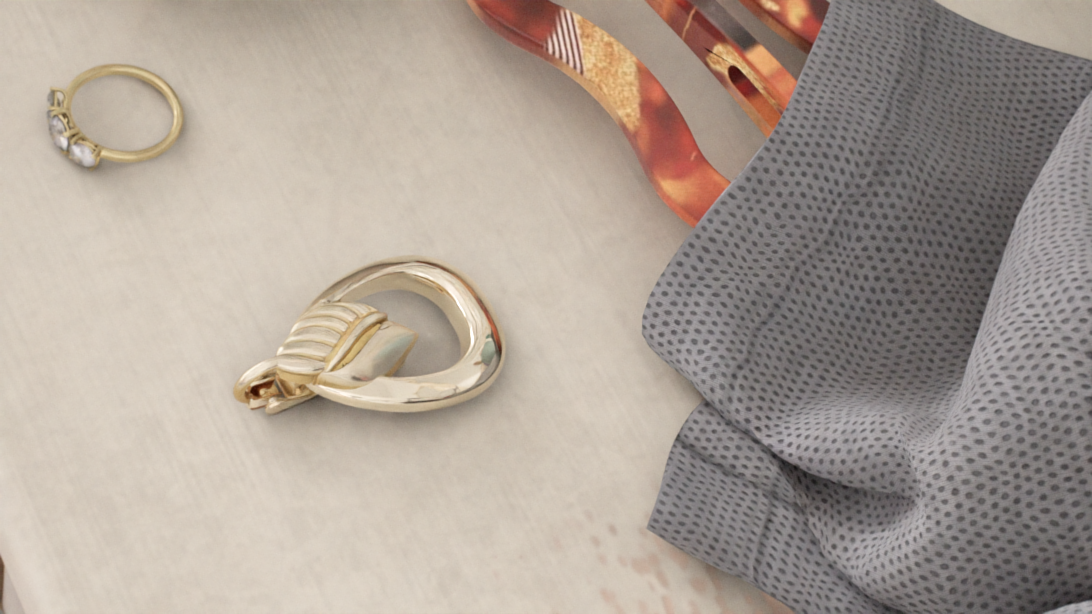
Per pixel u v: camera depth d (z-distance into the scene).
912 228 0.479
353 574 0.442
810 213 0.473
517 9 0.493
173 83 0.488
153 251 0.469
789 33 0.499
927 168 0.482
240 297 0.466
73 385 0.453
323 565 0.442
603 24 0.509
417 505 0.450
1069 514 0.425
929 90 0.496
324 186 0.481
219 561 0.440
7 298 0.460
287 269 0.471
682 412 0.467
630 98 0.484
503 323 0.471
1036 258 0.443
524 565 0.447
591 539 0.451
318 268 0.472
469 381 0.457
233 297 0.466
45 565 0.436
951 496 0.426
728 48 0.488
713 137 0.499
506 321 0.471
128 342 0.459
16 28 0.489
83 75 0.482
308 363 0.446
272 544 0.443
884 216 0.476
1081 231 0.443
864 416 0.447
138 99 0.485
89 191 0.473
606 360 0.470
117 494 0.444
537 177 0.488
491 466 0.456
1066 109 0.510
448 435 0.458
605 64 0.487
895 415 0.443
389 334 0.455
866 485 0.446
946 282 0.482
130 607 0.434
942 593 0.430
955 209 0.483
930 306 0.480
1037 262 0.442
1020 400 0.426
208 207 0.475
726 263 0.468
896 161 0.479
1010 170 0.496
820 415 0.456
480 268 0.476
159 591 0.436
